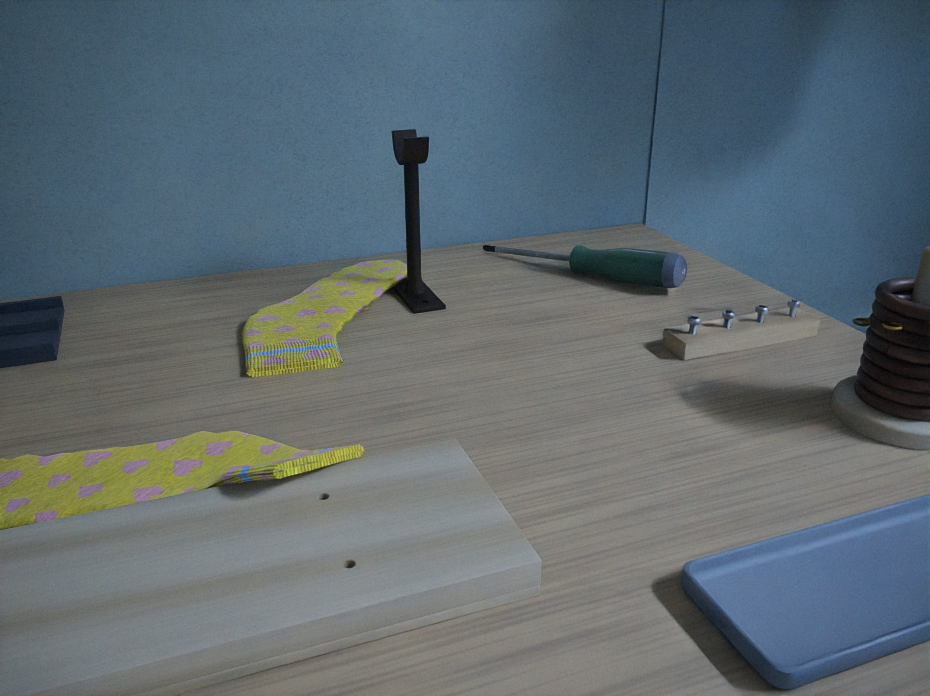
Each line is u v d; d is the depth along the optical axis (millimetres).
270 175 753
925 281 473
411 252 686
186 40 685
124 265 738
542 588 375
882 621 351
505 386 554
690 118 889
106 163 700
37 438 495
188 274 762
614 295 706
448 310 676
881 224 1052
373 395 543
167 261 750
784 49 898
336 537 377
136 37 671
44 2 640
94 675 304
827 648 337
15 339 612
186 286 729
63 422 512
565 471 461
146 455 464
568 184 867
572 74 820
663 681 326
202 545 372
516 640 346
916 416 484
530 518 422
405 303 688
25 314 656
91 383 560
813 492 442
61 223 706
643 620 356
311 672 330
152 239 738
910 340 470
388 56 749
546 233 881
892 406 489
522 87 807
